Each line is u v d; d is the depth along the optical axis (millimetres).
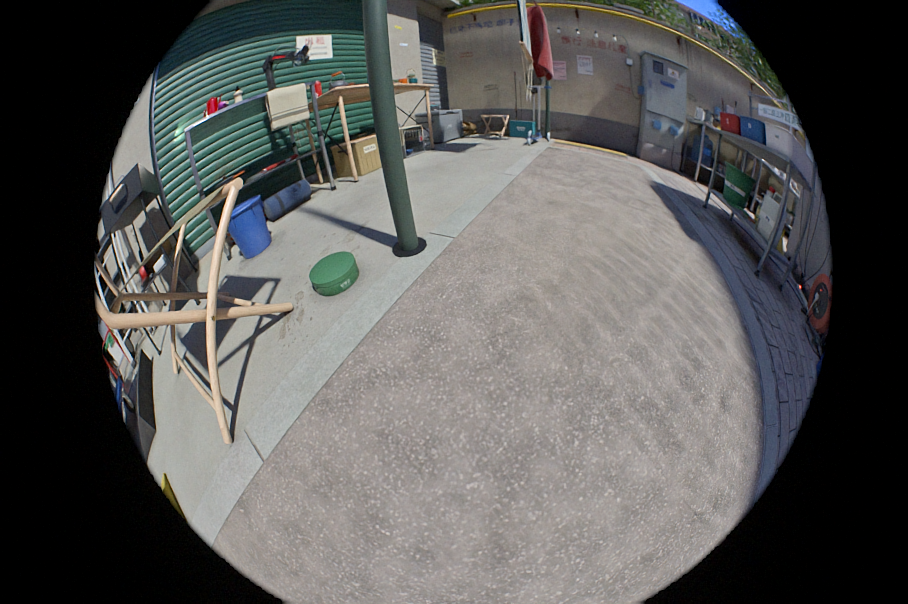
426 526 181
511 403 330
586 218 800
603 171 1406
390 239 756
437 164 1588
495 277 570
